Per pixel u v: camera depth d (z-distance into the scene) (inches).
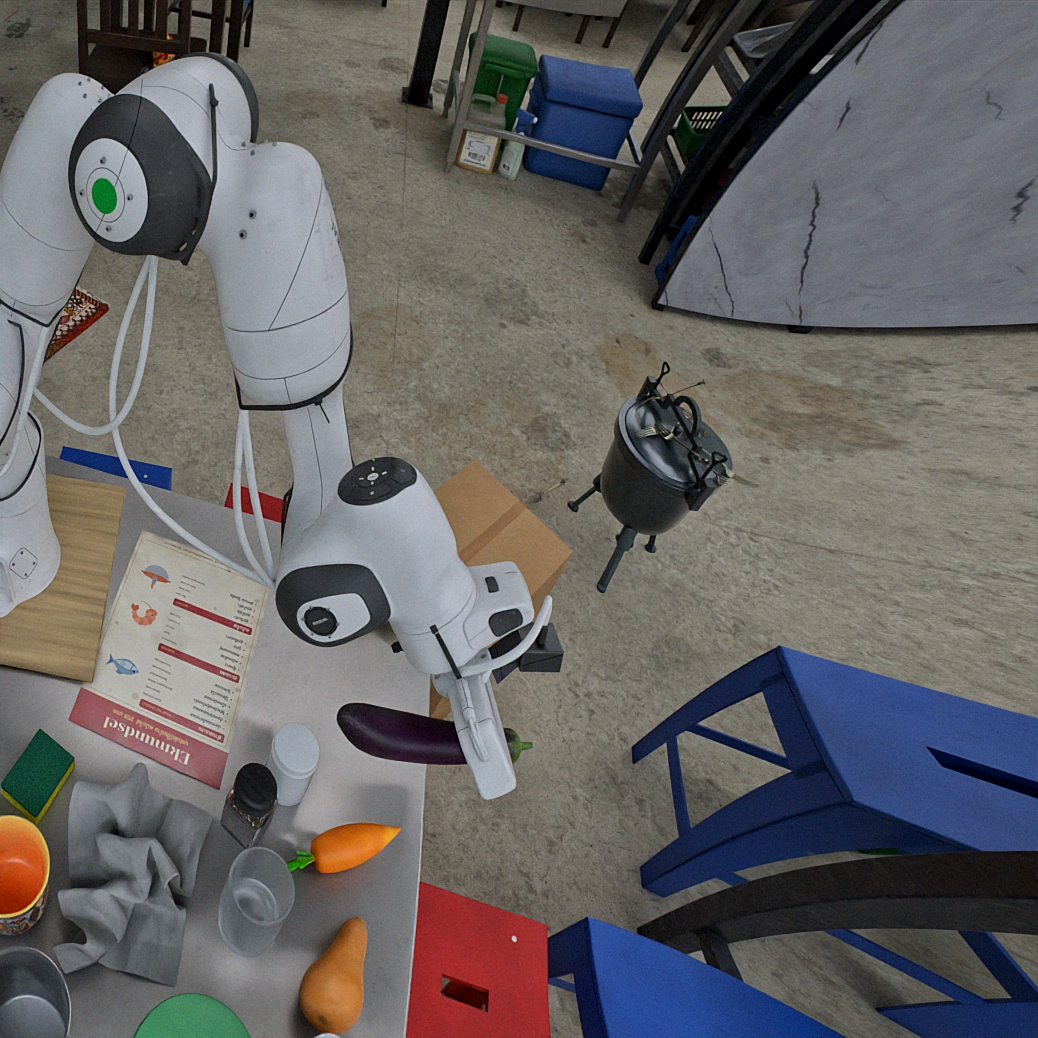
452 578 27.84
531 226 121.88
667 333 106.38
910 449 92.21
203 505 48.13
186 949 33.43
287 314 24.20
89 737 39.20
